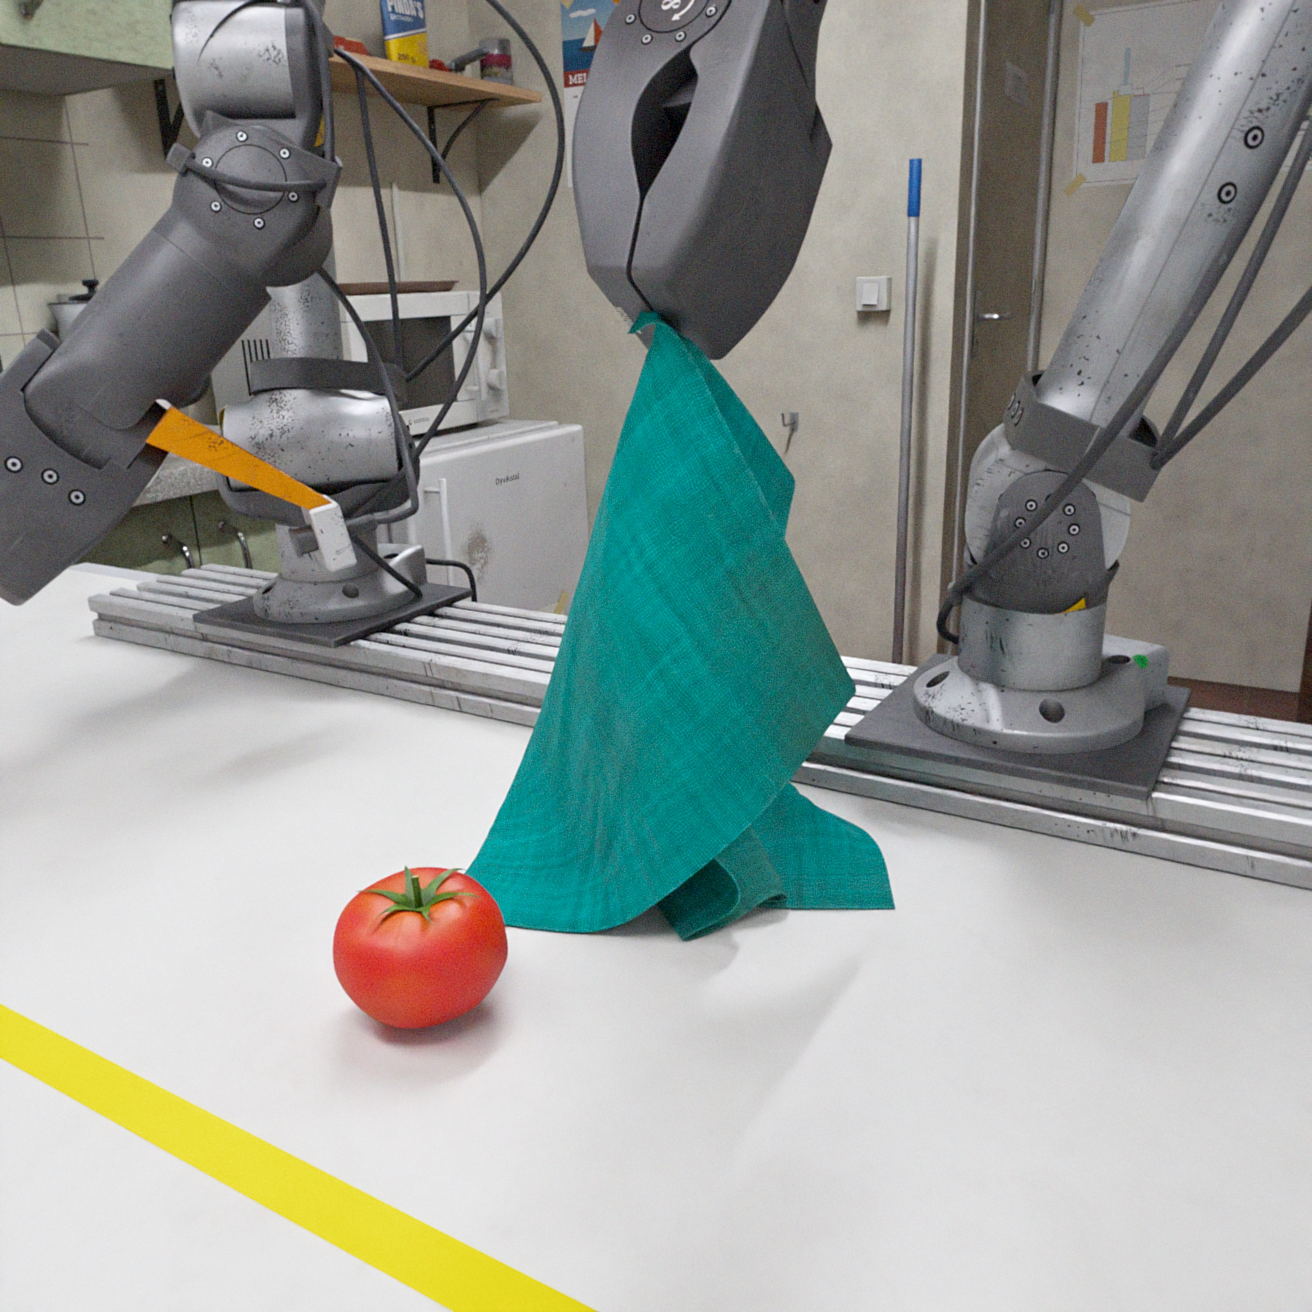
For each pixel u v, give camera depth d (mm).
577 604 447
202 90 568
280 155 565
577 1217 304
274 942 437
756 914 446
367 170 2513
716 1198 309
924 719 534
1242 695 3073
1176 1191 305
